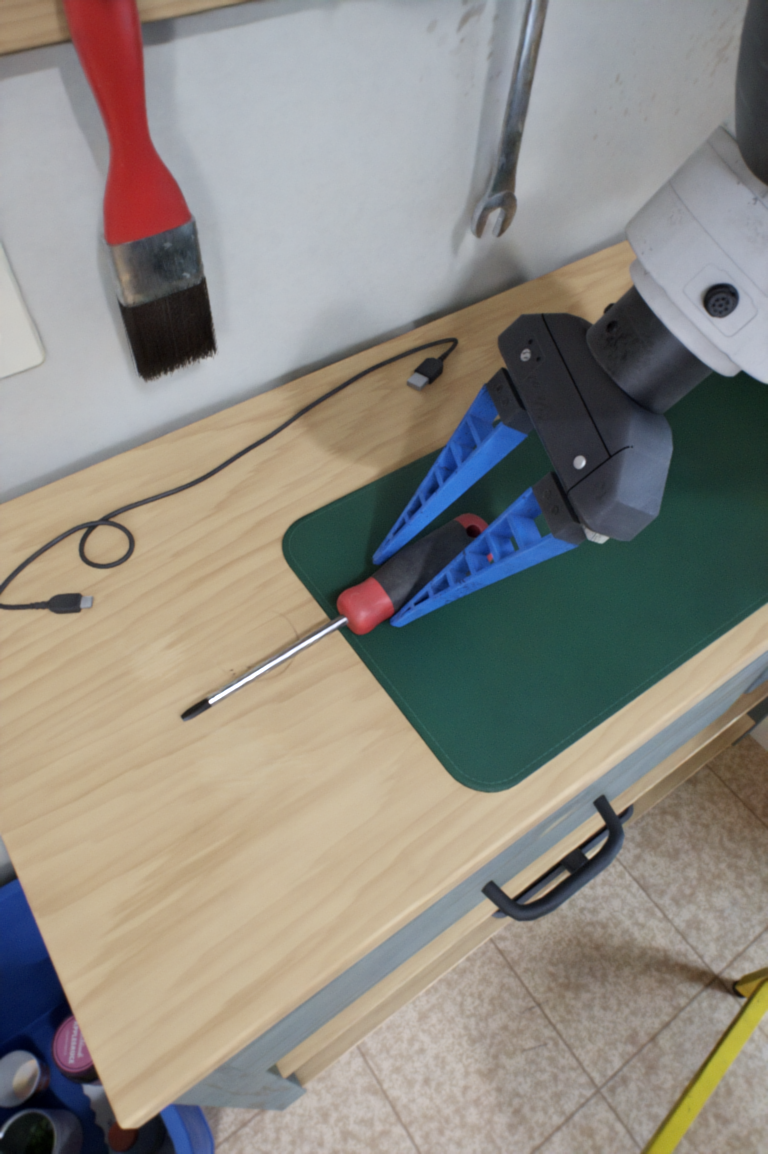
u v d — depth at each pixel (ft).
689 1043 3.616
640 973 3.784
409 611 1.359
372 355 1.919
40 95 1.198
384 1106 3.441
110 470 1.668
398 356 1.903
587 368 1.076
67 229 1.364
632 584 1.514
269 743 1.311
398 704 1.348
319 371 1.878
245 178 1.495
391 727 1.335
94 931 1.132
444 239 1.923
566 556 1.550
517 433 1.252
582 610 1.475
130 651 1.408
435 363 1.867
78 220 1.364
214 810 1.242
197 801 1.250
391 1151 3.347
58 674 1.377
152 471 1.670
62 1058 3.067
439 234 1.901
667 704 1.376
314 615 1.465
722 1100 3.489
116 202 1.251
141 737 1.311
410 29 1.481
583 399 1.072
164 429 1.817
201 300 1.483
